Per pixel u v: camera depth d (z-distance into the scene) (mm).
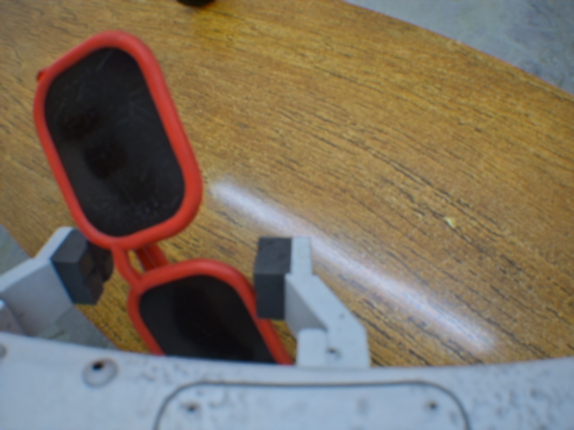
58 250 94
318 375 57
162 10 368
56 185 320
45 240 304
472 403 51
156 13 369
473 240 237
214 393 54
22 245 308
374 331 232
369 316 236
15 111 371
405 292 236
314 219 263
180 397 53
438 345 222
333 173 271
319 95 294
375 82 288
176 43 345
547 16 283
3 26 450
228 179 286
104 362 56
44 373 54
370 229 253
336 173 270
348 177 268
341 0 324
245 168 286
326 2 326
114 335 264
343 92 291
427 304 231
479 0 301
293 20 326
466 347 218
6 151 353
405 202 254
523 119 255
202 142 301
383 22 307
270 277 89
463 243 238
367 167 267
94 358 58
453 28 295
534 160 244
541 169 241
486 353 214
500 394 52
